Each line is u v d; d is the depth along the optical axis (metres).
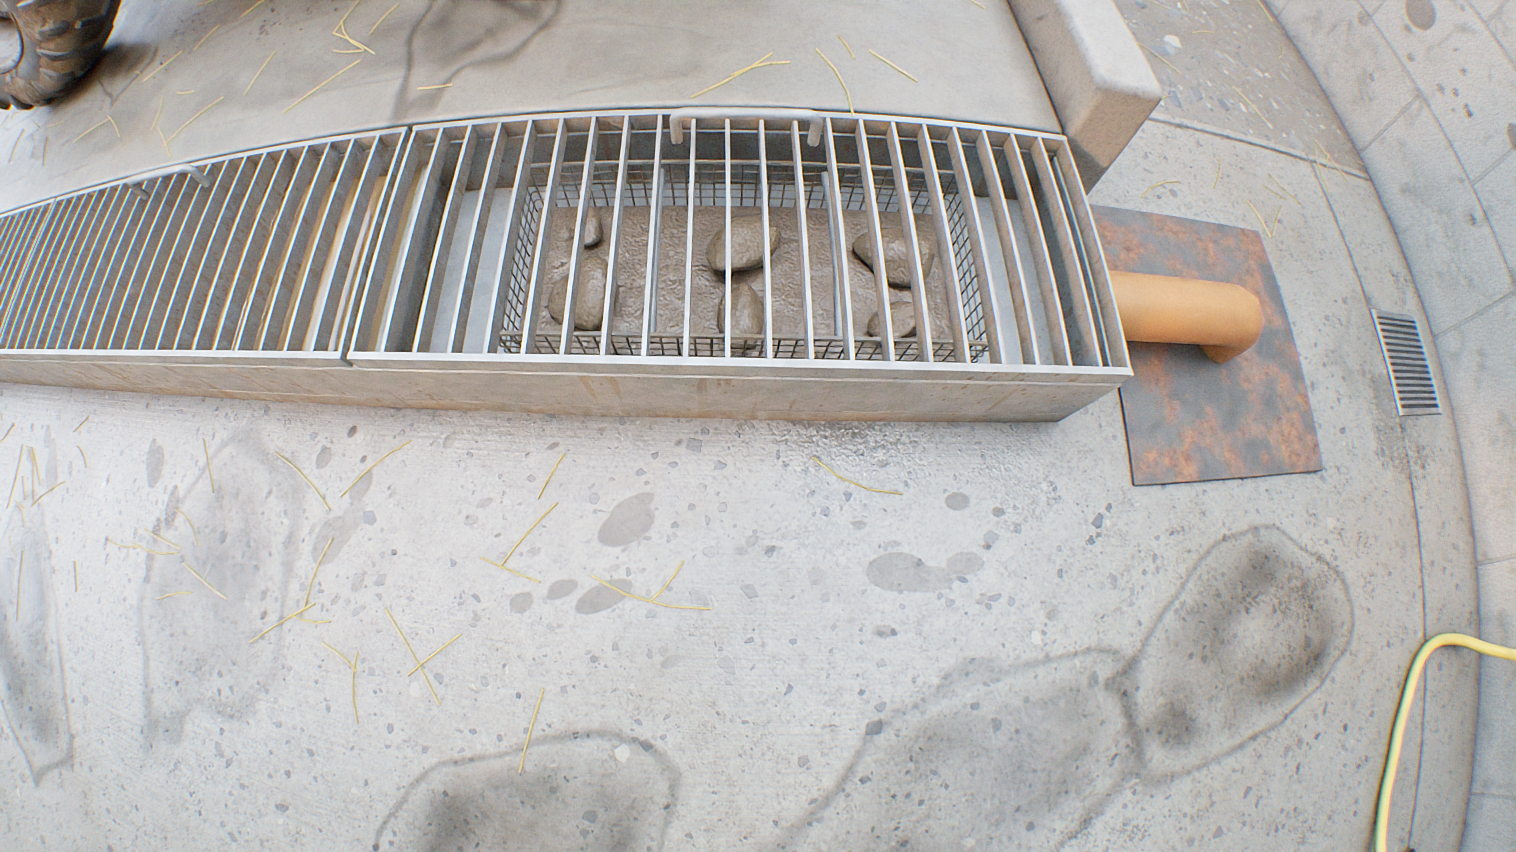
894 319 0.613
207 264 0.613
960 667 0.546
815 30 0.650
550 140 0.657
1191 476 0.578
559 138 0.614
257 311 0.589
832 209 0.584
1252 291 0.653
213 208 0.650
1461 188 0.478
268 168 0.668
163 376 0.638
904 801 0.501
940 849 0.476
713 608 0.591
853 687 0.551
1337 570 0.504
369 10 0.745
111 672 0.586
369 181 0.634
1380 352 0.598
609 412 0.656
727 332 0.522
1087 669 0.525
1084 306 0.509
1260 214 0.704
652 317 0.578
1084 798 0.472
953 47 0.632
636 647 0.582
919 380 0.520
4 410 0.756
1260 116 0.779
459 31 0.699
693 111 0.555
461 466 0.662
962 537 0.593
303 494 0.663
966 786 0.499
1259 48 0.851
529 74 0.654
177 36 0.819
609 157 0.684
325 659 0.591
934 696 0.538
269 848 0.506
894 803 0.502
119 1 0.780
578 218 0.575
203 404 0.718
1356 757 0.398
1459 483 0.492
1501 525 0.388
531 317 0.546
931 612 0.569
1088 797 0.472
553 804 0.527
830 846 0.492
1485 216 0.430
